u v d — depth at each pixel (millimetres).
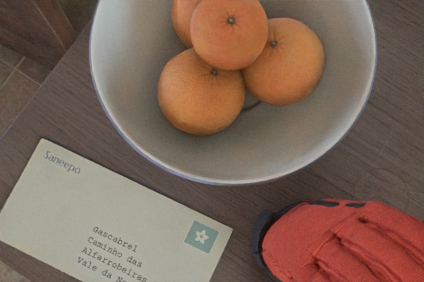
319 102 511
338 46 514
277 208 529
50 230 523
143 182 534
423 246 323
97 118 548
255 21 434
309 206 439
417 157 540
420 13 572
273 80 471
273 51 467
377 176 536
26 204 528
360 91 473
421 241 325
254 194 532
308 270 361
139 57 522
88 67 559
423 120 548
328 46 521
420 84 556
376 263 331
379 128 546
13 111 1328
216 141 512
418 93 554
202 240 521
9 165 538
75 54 562
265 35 442
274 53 467
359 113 460
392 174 536
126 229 523
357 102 469
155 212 527
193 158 492
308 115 510
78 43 565
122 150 541
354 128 546
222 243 521
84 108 550
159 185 534
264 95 487
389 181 535
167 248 520
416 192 533
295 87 476
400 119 548
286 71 467
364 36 485
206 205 530
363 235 349
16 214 526
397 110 550
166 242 521
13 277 1246
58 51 1124
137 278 514
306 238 386
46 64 1311
